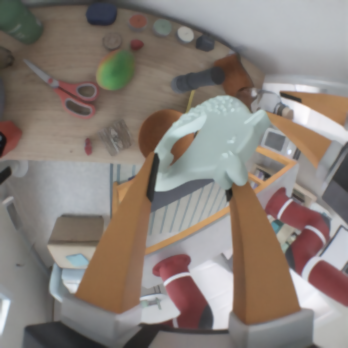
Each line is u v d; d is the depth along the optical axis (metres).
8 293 0.473
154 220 1.540
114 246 0.054
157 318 1.379
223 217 0.588
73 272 1.046
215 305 1.547
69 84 0.199
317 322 0.584
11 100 0.160
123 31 0.190
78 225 1.057
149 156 0.089
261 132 0.061
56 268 1.009
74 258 0.879
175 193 1.133
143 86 0.261
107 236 0.058
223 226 0.614
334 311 0.479
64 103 0.211
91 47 0.187
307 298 1.480
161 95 0.282
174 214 1.602
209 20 0.194
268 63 0.286
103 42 0.183
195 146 0.084
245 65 0.302
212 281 1.939
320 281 0.226
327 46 0.099
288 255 0.433
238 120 0.067
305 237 0.416
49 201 1.023
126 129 0.291
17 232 0.901
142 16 0.176
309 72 0.213
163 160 0.113
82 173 1.043
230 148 0.061
